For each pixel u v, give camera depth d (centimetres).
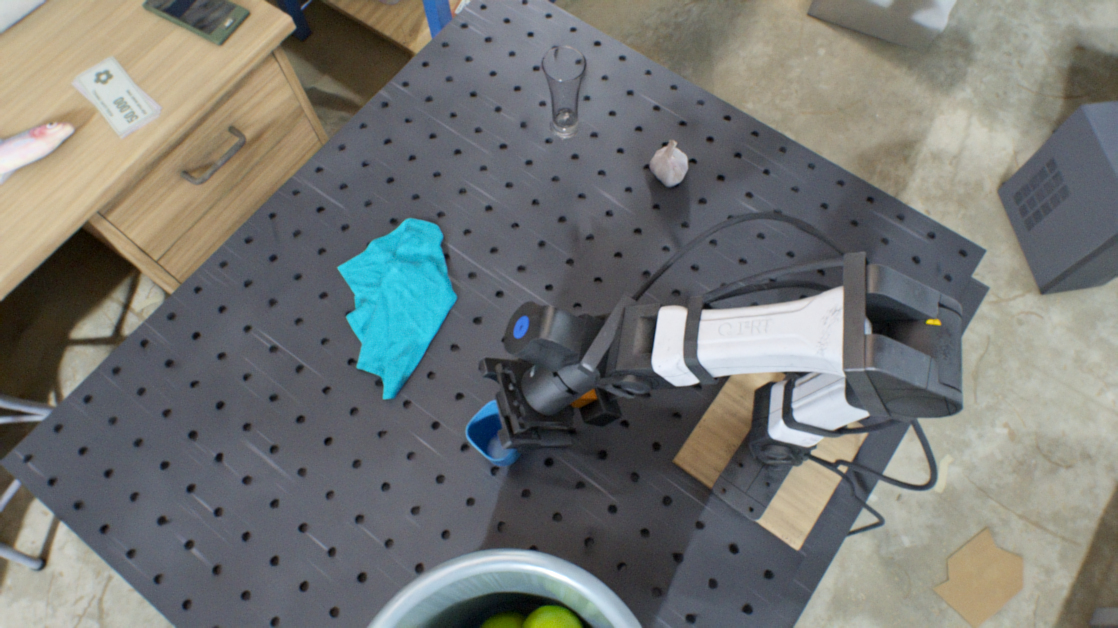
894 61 210.3
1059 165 170.4
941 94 206.0
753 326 63.7
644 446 98.8
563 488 96.8
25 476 97.5
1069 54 211.0
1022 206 184.8
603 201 112.8
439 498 96.3
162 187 122.4
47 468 97.9
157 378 102.5
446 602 73.6
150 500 96.3
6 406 137.8
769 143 116.6
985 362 176.9
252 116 130.5
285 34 121.0
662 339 68.8
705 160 115.5
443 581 67.1
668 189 113.5
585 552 93.8
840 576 159.0
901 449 169.1
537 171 114.8
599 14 216.8
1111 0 218.4
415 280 105.3
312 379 102.4
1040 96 205.6
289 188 113.8
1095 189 160.9
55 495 96.6
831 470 89.7
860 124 202.3
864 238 110.3
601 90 120.5
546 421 81.7
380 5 192.3
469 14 126.5
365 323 105.0
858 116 203.3
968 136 200.8
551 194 113.3
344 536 94.6
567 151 116.1
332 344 104.3
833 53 211.4
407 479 97.3
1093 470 167.3
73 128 109.1
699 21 215.8
